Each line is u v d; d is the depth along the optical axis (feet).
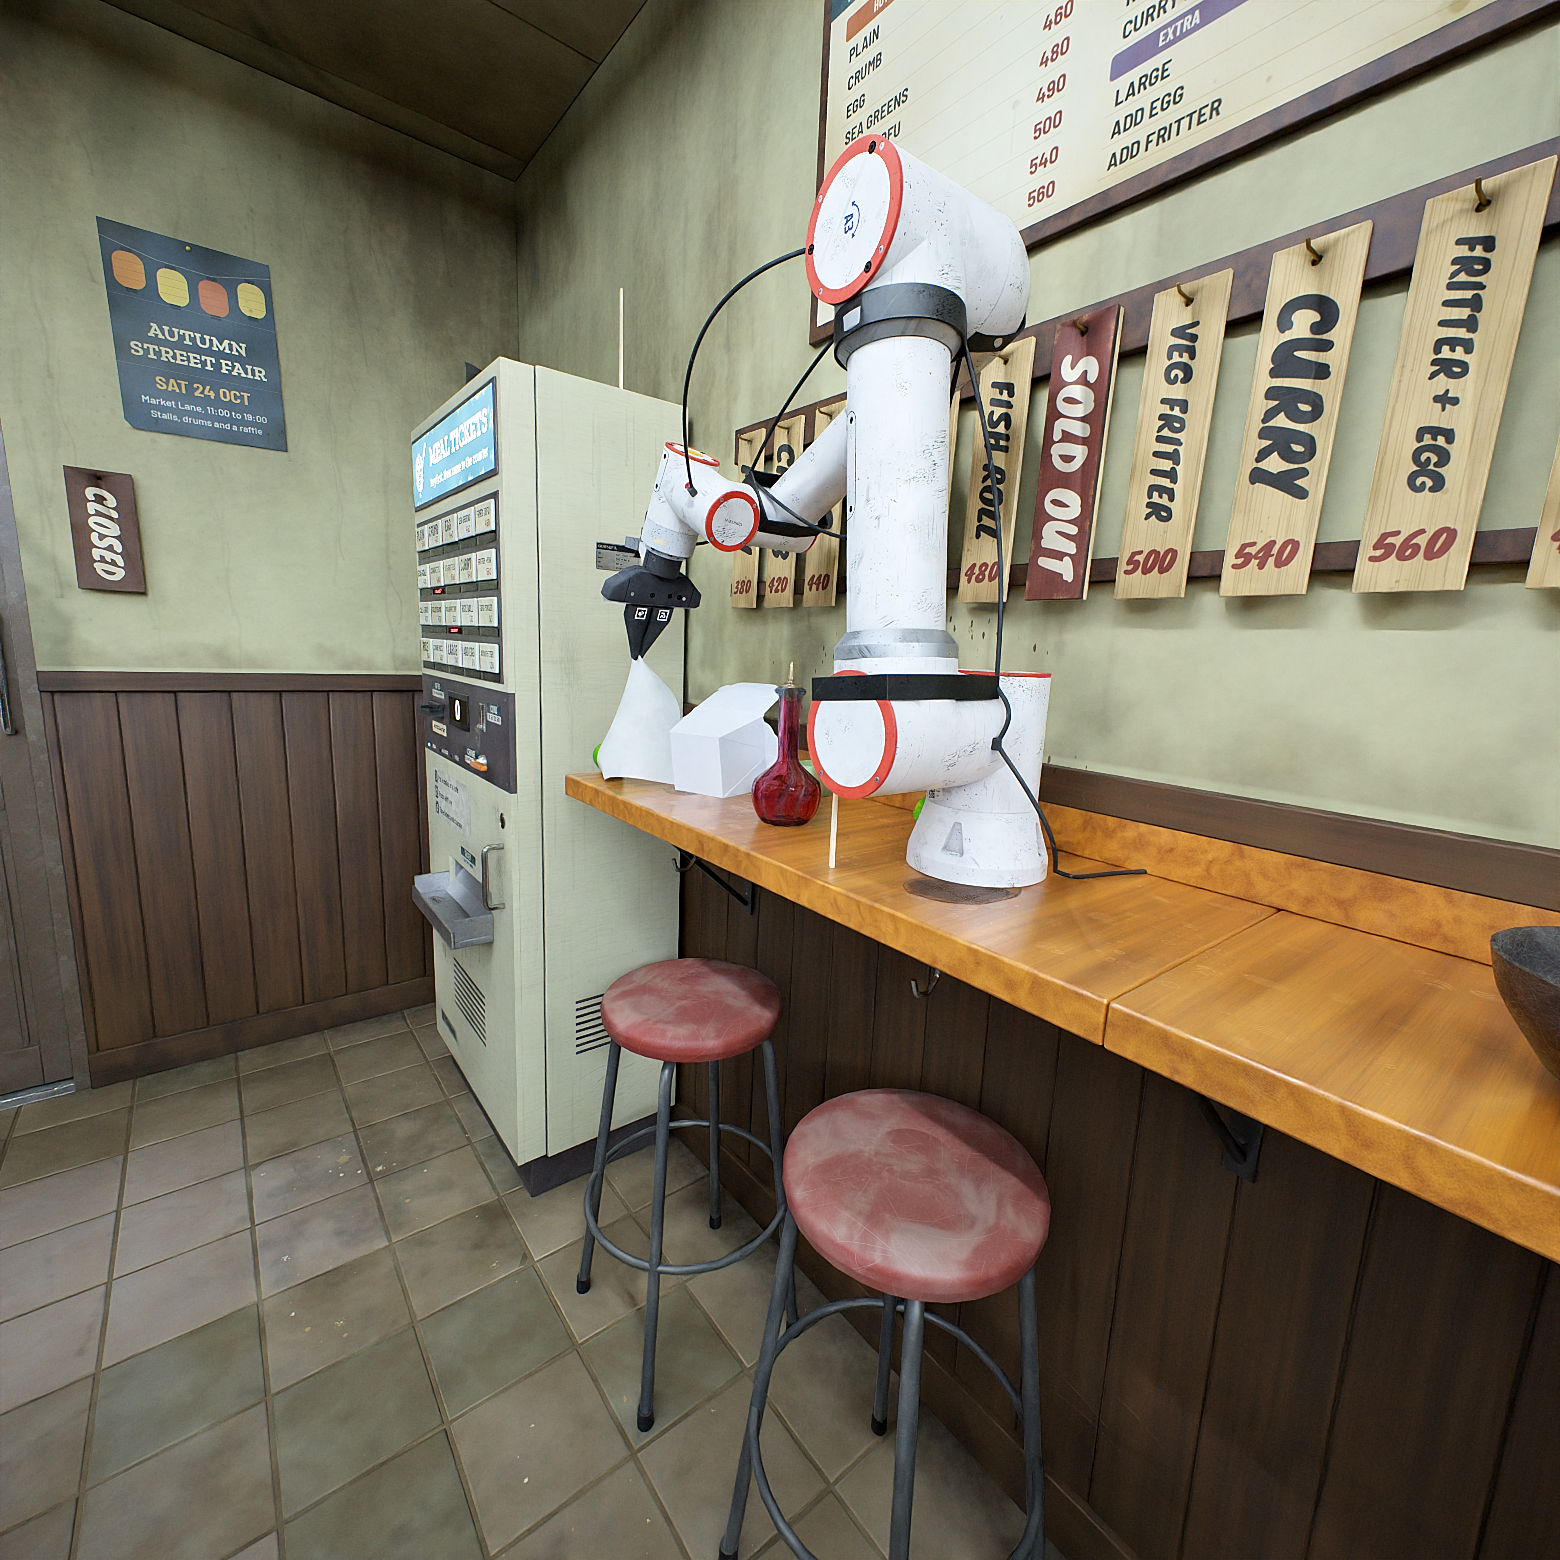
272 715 6.248
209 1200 4.817
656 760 3.769
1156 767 2.596
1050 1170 3.062
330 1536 3.084
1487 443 1.819
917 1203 2.409
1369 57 1.982
